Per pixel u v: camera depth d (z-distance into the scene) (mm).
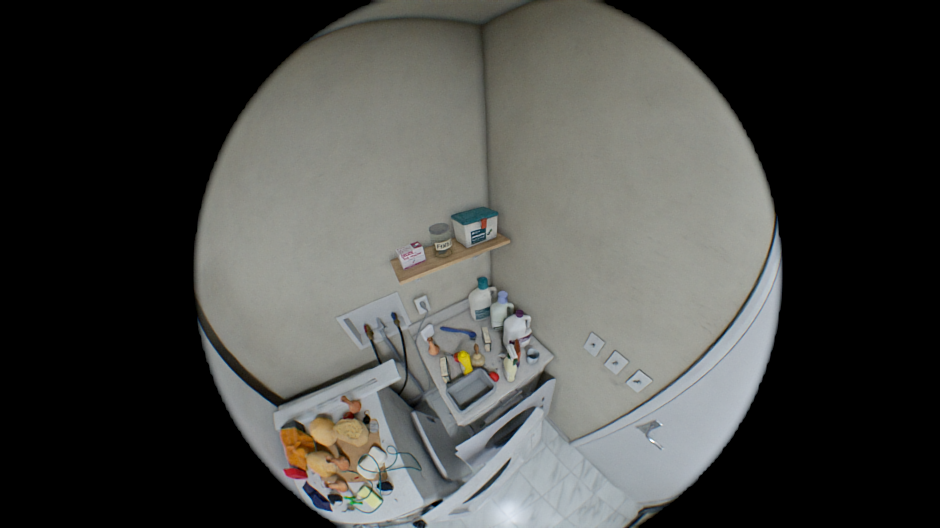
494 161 852
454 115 694
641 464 612
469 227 859
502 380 926
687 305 387
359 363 1029
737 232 225
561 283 798
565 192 617
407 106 579
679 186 322
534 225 808
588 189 542
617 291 582
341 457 492
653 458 539
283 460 360
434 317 1190
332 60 313
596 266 624
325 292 737
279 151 388
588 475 993
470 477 1080
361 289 843
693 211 313
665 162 327
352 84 421
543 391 1019
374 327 1084
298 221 550
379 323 1037
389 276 903
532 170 695
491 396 861
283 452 411
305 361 792
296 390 807
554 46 365
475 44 535
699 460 275
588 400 889
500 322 1127
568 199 619
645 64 221
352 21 202
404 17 319
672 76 186
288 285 614
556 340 965
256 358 578
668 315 445
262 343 592
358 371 1051
